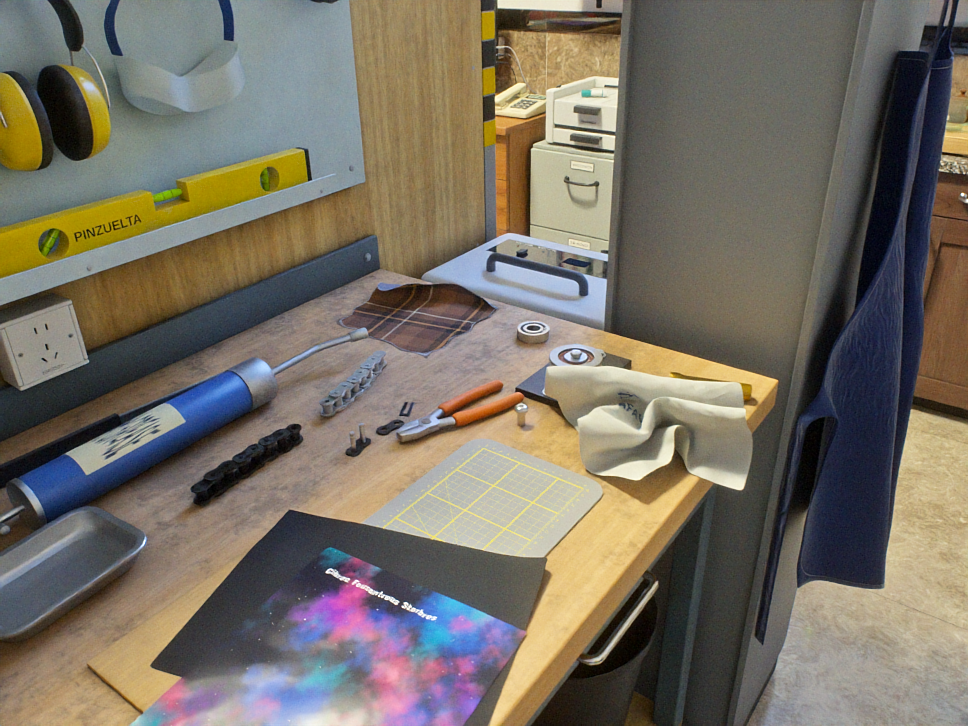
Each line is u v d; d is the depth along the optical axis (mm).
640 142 1088
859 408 1139
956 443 2397
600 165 2892
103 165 959
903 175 1050
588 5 3201
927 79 950
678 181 1077
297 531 795
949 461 2319
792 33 922
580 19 3213
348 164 1282
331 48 1190
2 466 865
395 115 1369
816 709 1597
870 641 1745
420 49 1375
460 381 1056
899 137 1033
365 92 1299
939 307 2380
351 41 1218
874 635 1760
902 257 1059
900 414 1196
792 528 1348
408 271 1511
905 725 1562
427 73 1406
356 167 1298
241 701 615
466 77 1495
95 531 794
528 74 3465
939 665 1686
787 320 1063
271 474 882
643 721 1361
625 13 1017
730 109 998
